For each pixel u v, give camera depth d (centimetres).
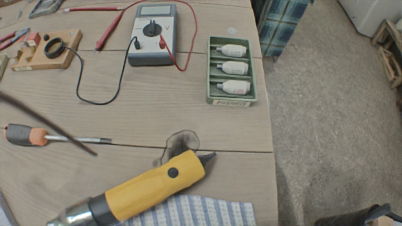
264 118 31.0
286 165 116.2
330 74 149.9
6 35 36.8
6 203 21.2
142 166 26.9
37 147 26.7
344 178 112.9
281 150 120.2
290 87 141.1
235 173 27.1
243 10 42.3
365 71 156.7
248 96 31.1
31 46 31.9
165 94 31.9
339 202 105.9
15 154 25.6
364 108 138.0
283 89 139.9
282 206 105.5
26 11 43.1
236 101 30.0
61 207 23.3
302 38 165.8
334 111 134.6
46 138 26.2
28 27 37.2
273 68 147.7
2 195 21.7
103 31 37.6
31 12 40.1
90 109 30.1
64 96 30.8
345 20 190.7
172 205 24.8
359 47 171.5
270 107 132.9
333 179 112.7
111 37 36.9
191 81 33.2
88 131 28.5
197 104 31.4
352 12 182.2
